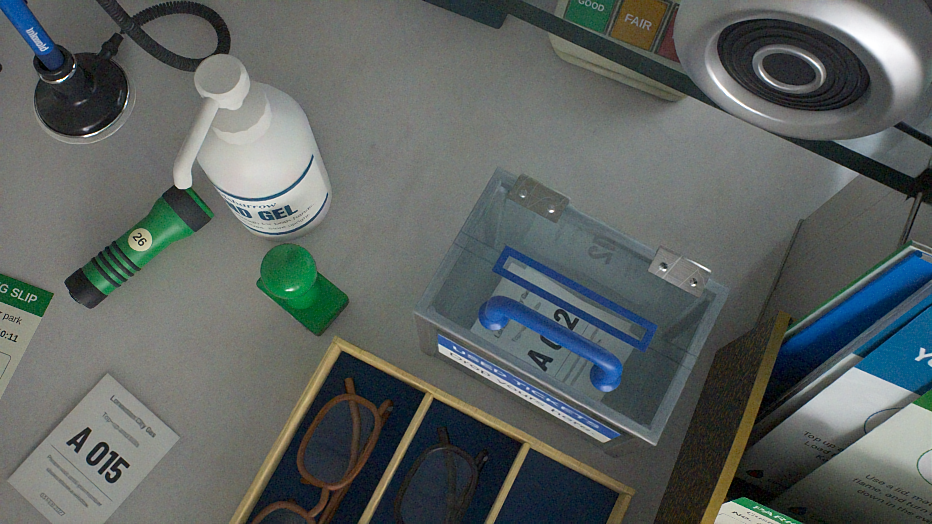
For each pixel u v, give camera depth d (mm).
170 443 498
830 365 384
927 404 362
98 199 540
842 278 405
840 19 266
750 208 546
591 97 566
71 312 520
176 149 550
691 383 514
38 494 489
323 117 558
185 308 522
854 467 420
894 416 377
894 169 375
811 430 421
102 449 497
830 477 436
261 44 572
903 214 366
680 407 510
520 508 487
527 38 577
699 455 453
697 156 555
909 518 436
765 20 289
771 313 502
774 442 445
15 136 551
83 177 544
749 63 313
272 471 486
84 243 532
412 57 572
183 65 528
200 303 523
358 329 520
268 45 572
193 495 491
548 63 572
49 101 543
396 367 488
